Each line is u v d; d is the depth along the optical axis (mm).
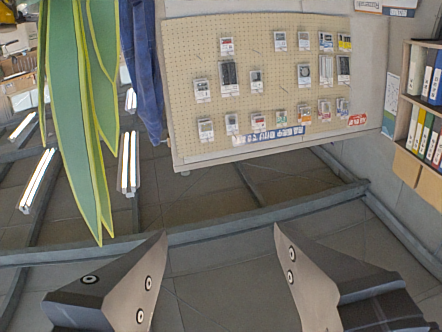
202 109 1638
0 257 1825
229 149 1823
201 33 1437
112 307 88
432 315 1377
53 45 181
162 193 2911
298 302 119
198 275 1985
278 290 1797
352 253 1971
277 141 1879
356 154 2508
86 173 216
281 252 142
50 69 189
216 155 1820
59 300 81
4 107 5065
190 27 1408
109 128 308
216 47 1491
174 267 2065
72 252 1958
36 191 2465
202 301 1777
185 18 1379
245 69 1585
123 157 2968
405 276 1645
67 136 207
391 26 1635
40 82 197
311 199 2235
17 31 2855
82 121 200
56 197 2944
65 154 214
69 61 184
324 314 90
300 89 1720
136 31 1249
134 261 115
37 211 2556
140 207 2727
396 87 1778
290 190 2781
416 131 1411
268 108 1730
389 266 1764
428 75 1222
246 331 1534
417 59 1273
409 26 1479
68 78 189
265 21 1475
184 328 1585
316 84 1728
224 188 2908
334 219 2344
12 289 1674
